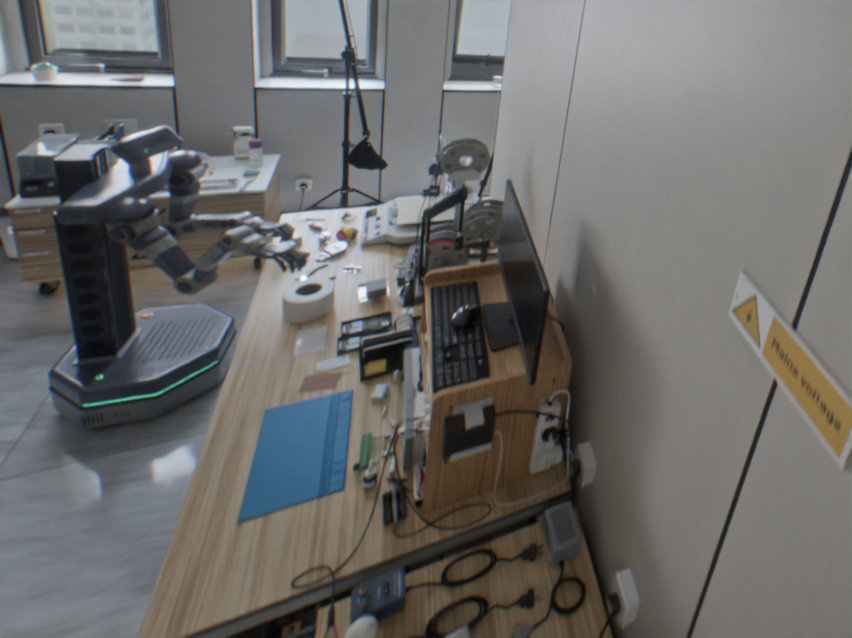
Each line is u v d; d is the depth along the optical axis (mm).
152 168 2114
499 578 1386
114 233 1914
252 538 1369
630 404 1358
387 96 3617
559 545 1422
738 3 1005
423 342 1793
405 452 1558
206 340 2377
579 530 1528
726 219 1011
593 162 1674
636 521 1300
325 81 3507
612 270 1500
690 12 1166
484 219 2336
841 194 762
